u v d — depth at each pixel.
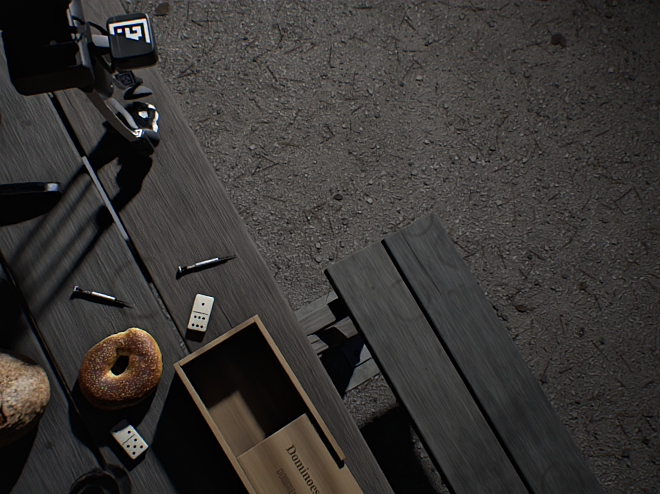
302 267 1.673
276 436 0.798
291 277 1.662
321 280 1.672
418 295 1.240
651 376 1.739
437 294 1.245
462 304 1.248
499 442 1.215
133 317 0.852
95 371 0.803
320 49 1.830
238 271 0.887
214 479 0.819
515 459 1.192
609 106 1.923
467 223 1.768
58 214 0.870
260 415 0.841
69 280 0.852
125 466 0.808
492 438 1.195
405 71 1.852
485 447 1.189
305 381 0.865
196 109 1.734
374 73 1.837
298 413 0.849
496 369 1.227
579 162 1.863
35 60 0.604
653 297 1.795
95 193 0.884
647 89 1.957
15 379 0.749
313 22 1.847
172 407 0.833
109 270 0.862
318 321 1.239
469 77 1.878
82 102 0.912
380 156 1.778
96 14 0.947
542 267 1.769
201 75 1.759
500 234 1.774
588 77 1.937
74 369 0.827
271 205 1.700
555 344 1.721
